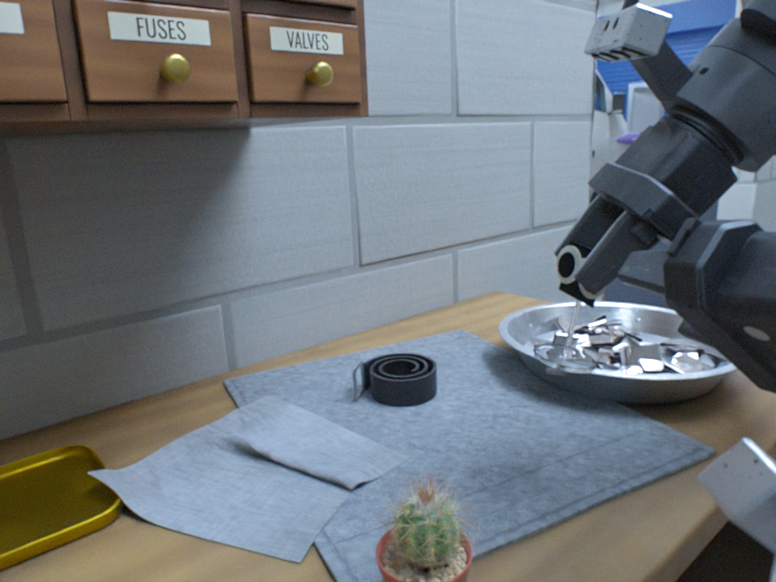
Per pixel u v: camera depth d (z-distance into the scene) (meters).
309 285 0.853
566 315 0.857
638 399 0.624
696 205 0.393
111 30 0.404
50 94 0.387
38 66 0.380
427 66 0.929
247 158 0.755
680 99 0.398
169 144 0.687
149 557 0.430
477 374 0.729
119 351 0.688
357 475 0.510
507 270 1.156
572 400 0.647
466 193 1.039
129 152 0.659
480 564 0.410
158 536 0.453
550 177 1.198
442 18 0.933
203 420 0.644
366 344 0.864
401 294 0.977
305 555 0.426
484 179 1.064
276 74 0.493
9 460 0.573
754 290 0.262
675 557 0.418
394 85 0.892
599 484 0.491
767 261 0.265
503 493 0.484
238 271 0.774
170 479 0.529
